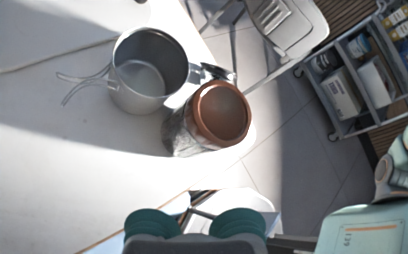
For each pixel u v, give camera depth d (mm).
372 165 1990
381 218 351
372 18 1252
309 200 1424
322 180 1566
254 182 1291
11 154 266
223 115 308
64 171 299
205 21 1677
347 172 1760
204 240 88
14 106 297
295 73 1892
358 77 1445
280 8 954
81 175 310
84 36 397
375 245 315
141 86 424
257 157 1380
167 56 411
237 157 1314
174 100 446
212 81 320
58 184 286
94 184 313
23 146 281
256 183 1294
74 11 406
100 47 417
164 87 445
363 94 1443
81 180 306
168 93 424
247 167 1315
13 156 266
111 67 331
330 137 1773
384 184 410
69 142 322
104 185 320
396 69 1670
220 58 1587
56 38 367
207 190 1039
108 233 288
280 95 1724
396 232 294
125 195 328
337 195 1580
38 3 373
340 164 1752
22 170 266
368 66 1431
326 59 1722
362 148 2043
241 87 1564
